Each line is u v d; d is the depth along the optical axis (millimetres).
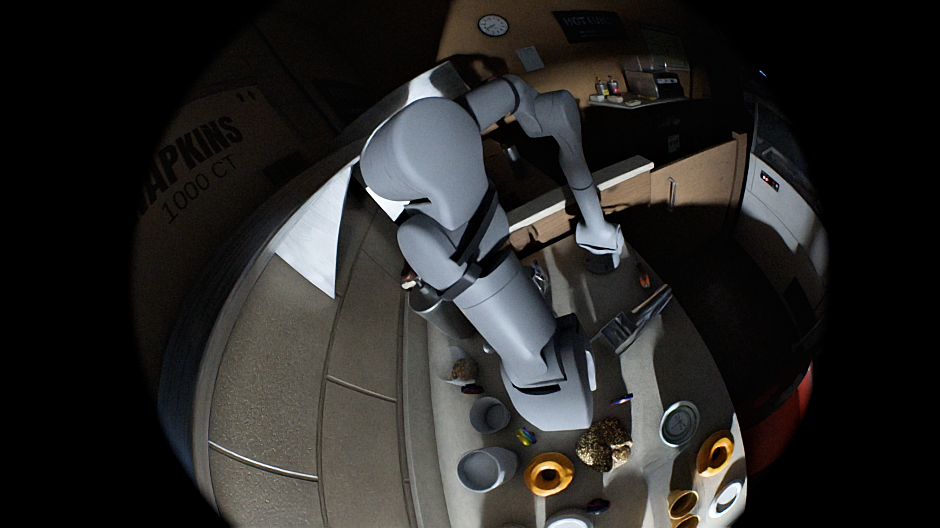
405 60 1216
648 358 362
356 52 993
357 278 539
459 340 636
